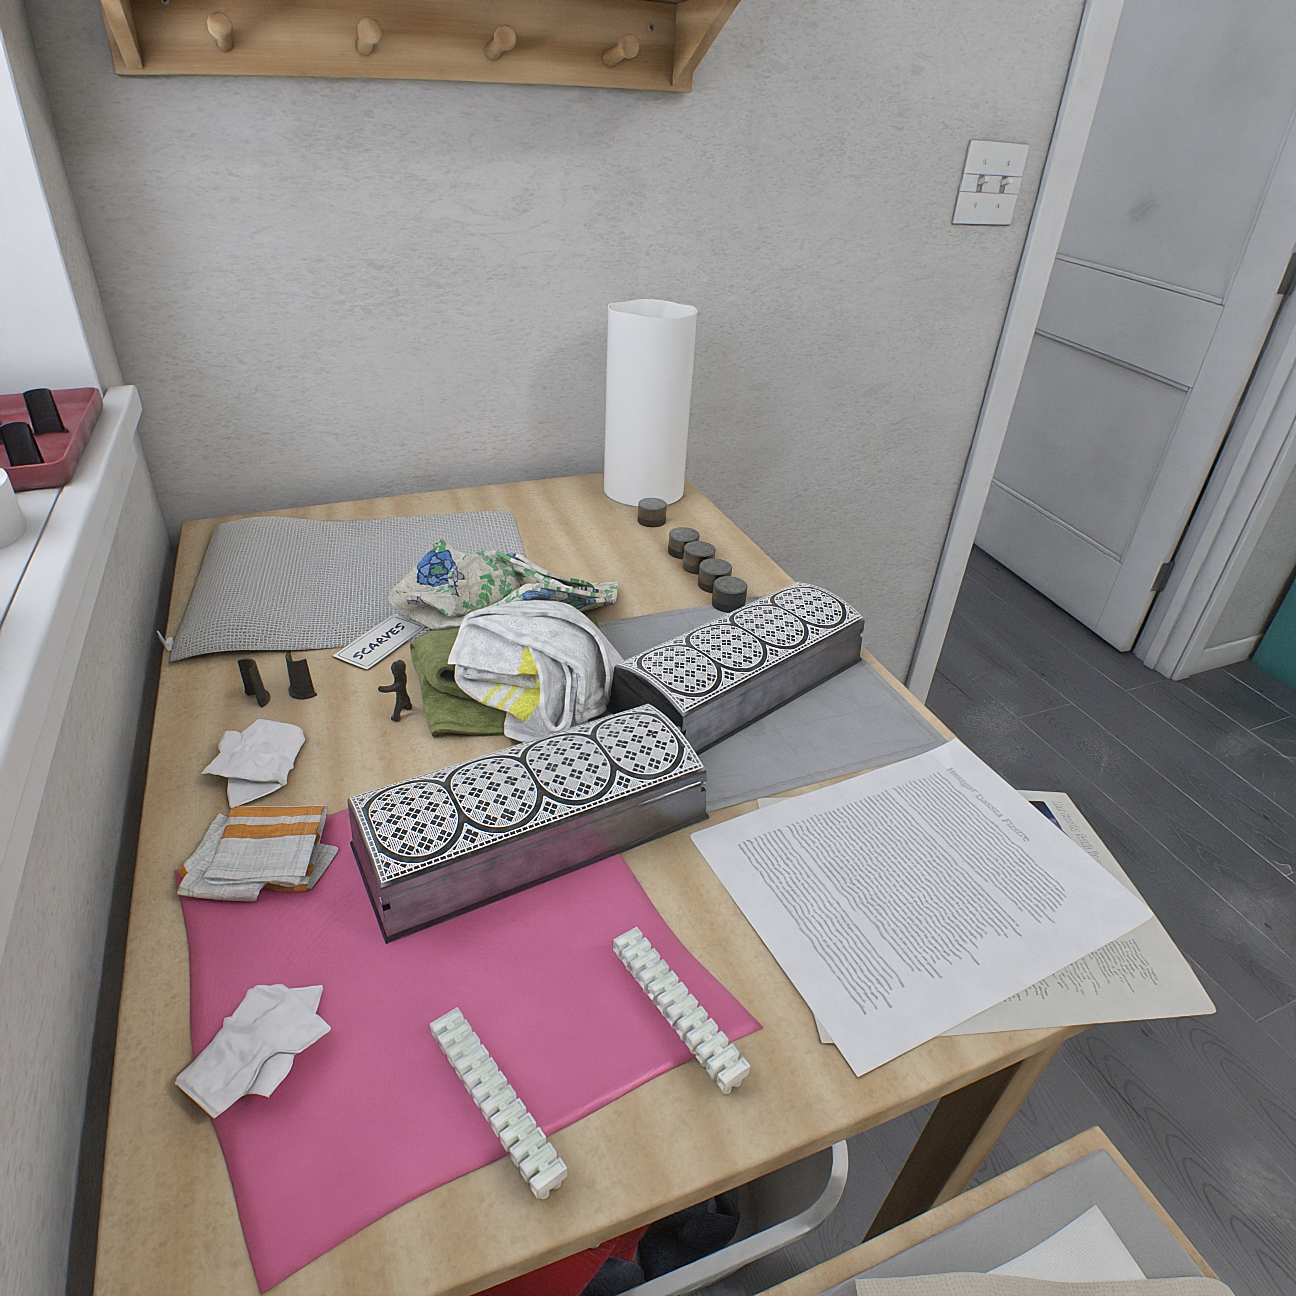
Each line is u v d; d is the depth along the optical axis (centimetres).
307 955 54.0
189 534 101.5
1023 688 220.1
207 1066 45.8
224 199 89.5
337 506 109.8
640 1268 102.1
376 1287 38.9
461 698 74.6
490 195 99.5
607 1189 43.3
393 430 110.9
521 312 108.7
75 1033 48.8
